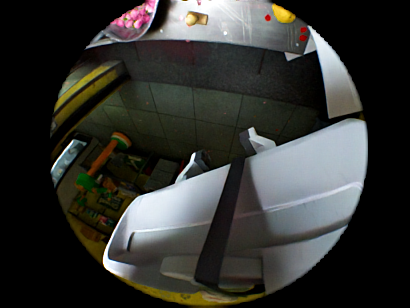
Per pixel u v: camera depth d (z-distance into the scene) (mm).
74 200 2690
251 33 370
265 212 62
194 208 84
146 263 66
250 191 71
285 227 53
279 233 52
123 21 375
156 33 428
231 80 1339
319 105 1268
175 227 84
